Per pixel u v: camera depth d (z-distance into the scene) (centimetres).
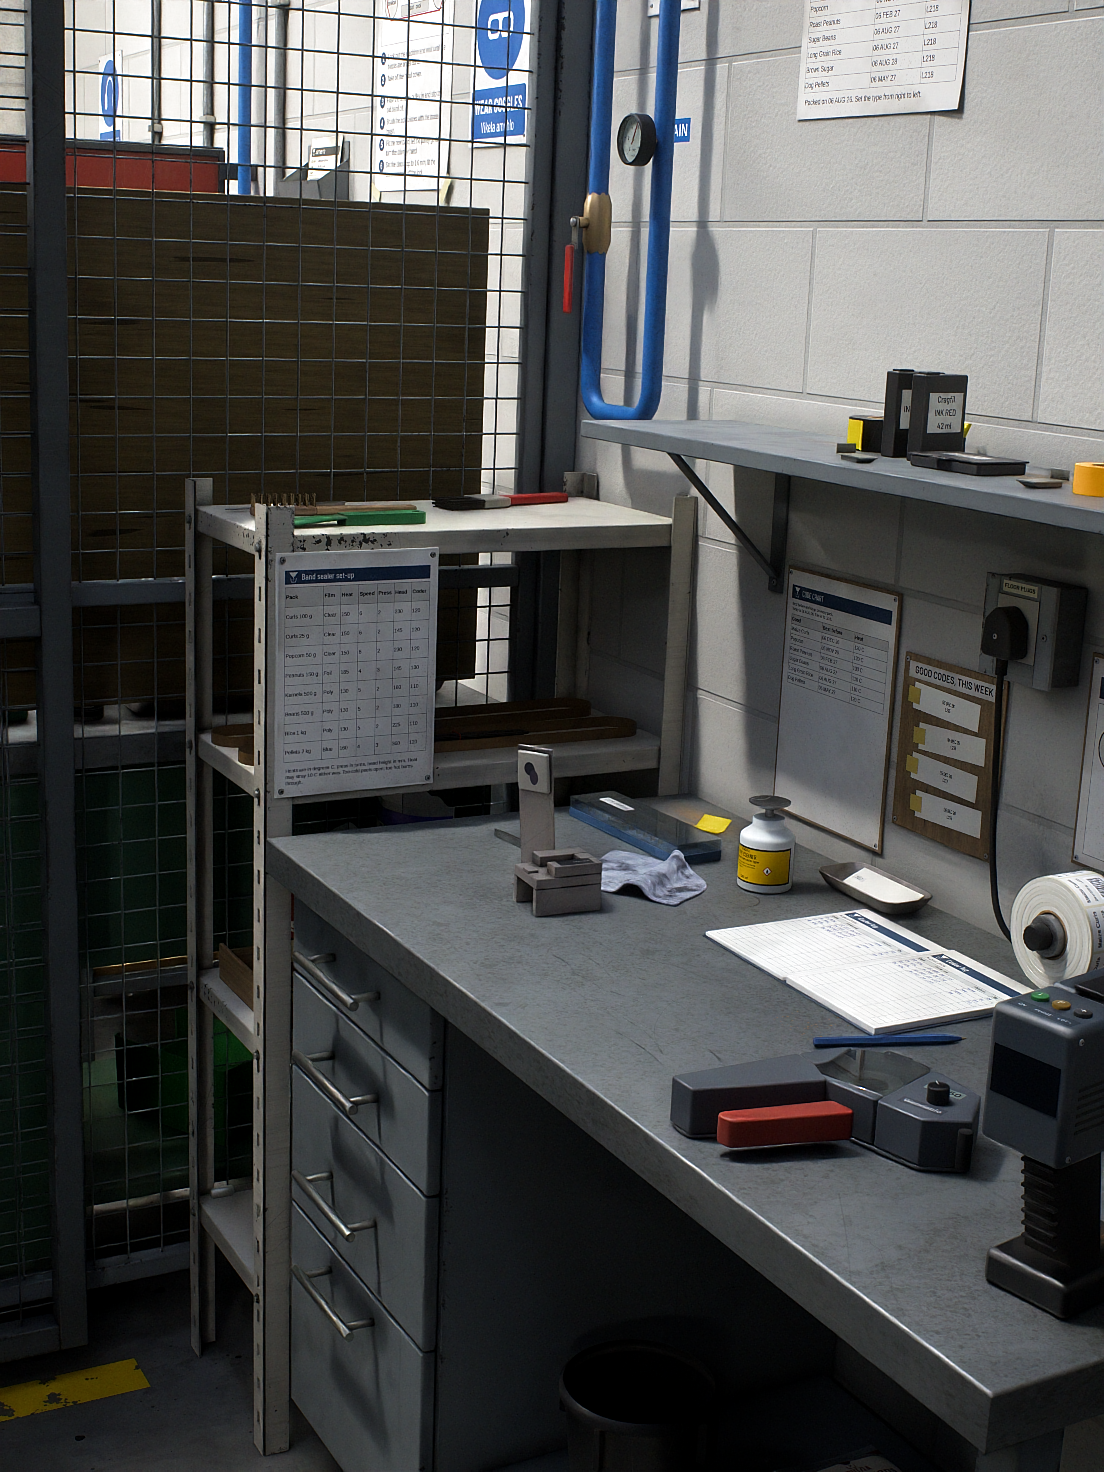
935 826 212.9
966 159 200.5
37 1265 273.7
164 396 250.2
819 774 231.3
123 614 261.9
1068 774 194.4
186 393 259.2
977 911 208.4
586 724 266.0
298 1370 244.1
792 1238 138.4
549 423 275.2
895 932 203.4
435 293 264.8
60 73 227.6
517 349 291.7
